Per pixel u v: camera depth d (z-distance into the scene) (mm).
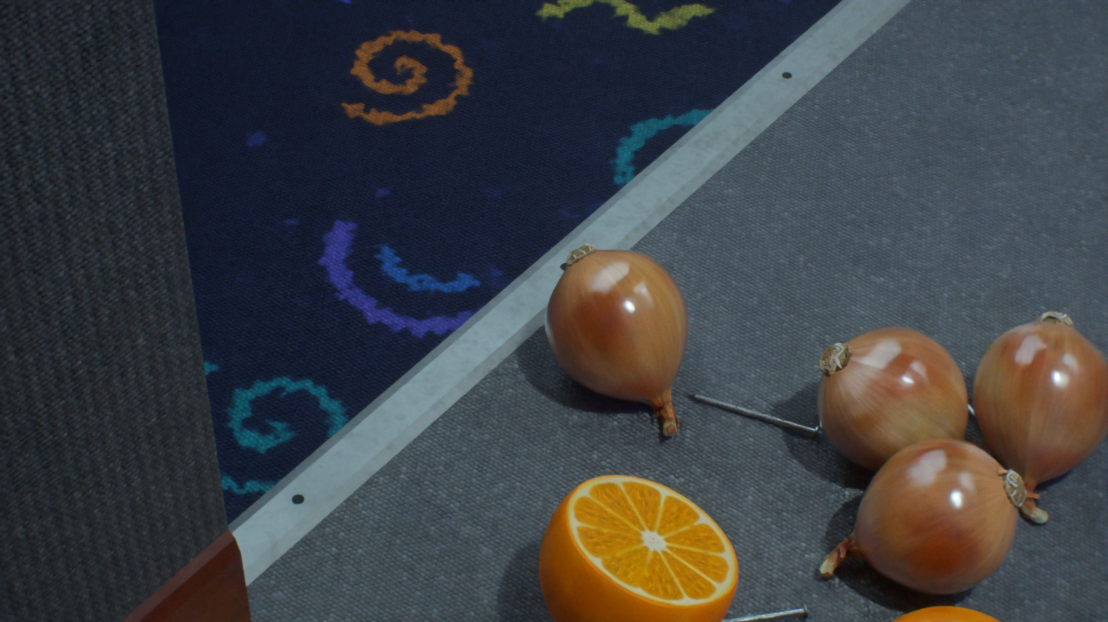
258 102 1412
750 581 1156
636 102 1417
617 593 1052
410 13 1477
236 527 1172
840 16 1477
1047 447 1165
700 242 1330
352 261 1314
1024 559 1167
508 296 1292
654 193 1355
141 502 923
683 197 1355
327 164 1373
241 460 1207
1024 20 1483
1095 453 1219
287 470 1203
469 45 1454
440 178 1365
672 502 1120
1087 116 1416
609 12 1480
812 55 1448
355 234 1330
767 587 1153
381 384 1247
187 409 918
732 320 1286
